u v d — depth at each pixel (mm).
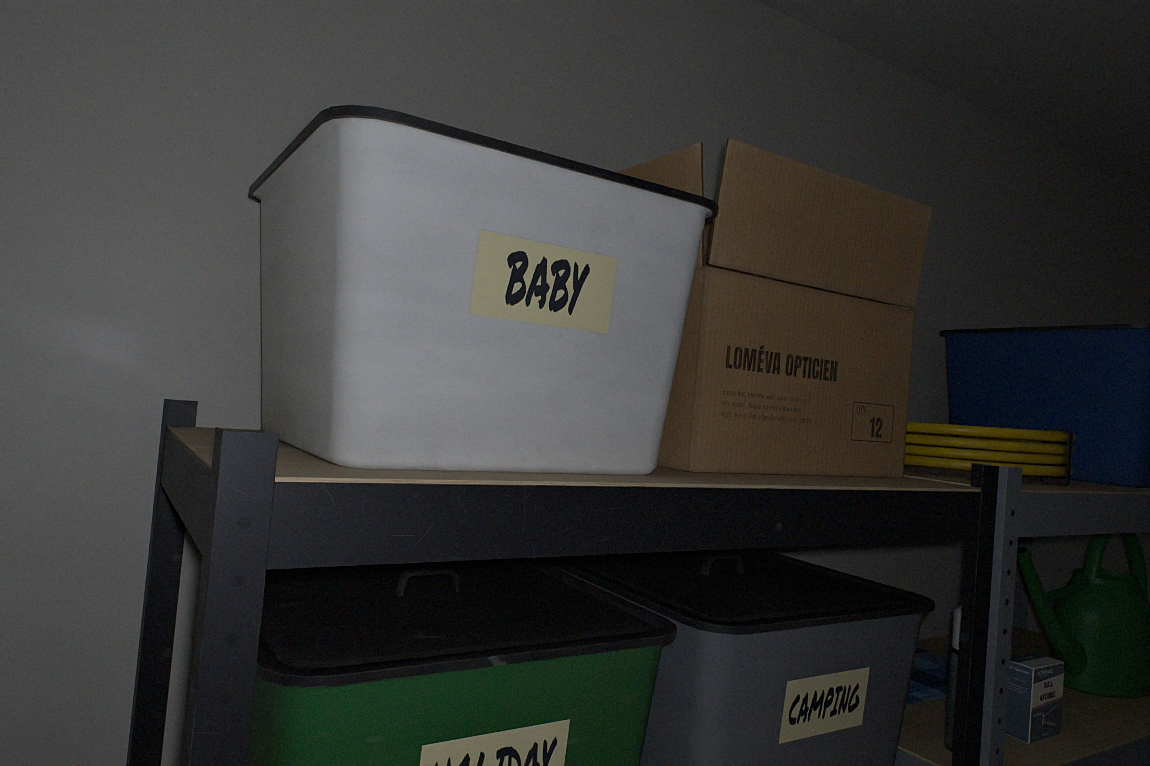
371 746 601
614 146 1221
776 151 1411
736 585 974
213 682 503
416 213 610
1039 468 1163
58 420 842
